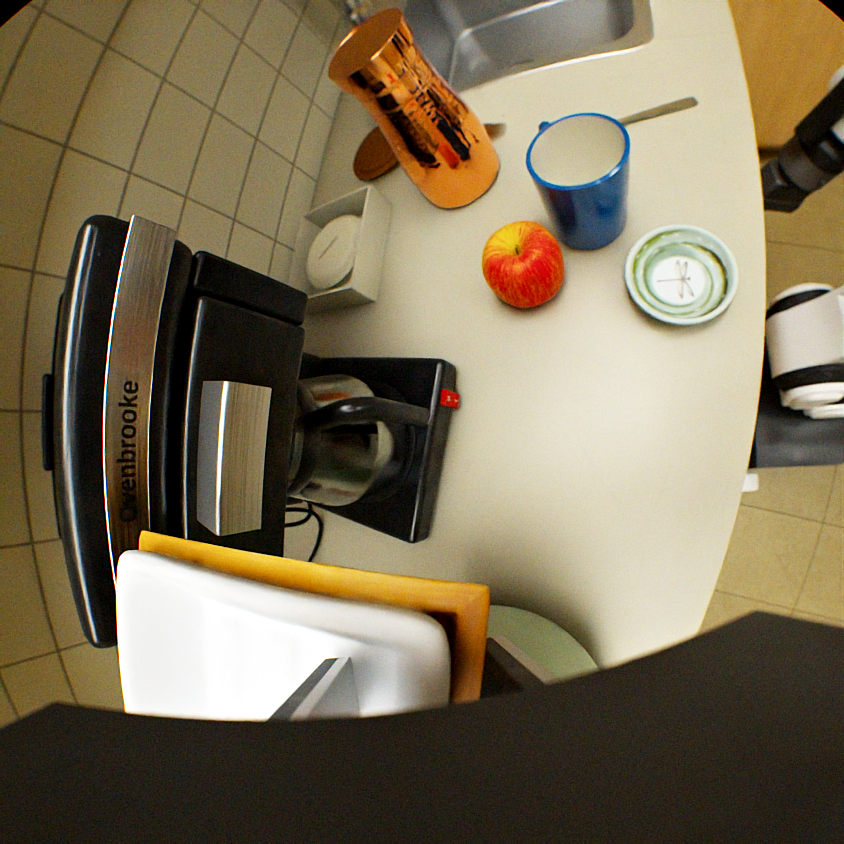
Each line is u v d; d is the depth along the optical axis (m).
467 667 0.066
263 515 0.182
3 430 0.208
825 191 0.523
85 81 0.148
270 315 0.163
